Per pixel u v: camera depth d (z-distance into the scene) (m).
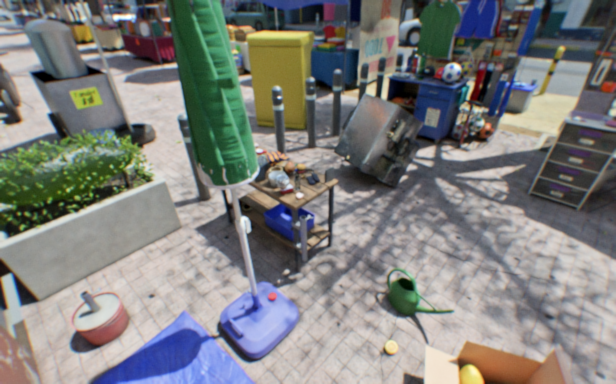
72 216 2.050
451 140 4.158
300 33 4.131
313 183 2.045
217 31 0.916
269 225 2.397
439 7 3.950
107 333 1.780
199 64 0.930
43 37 3.456
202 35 0.896
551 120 4.703
